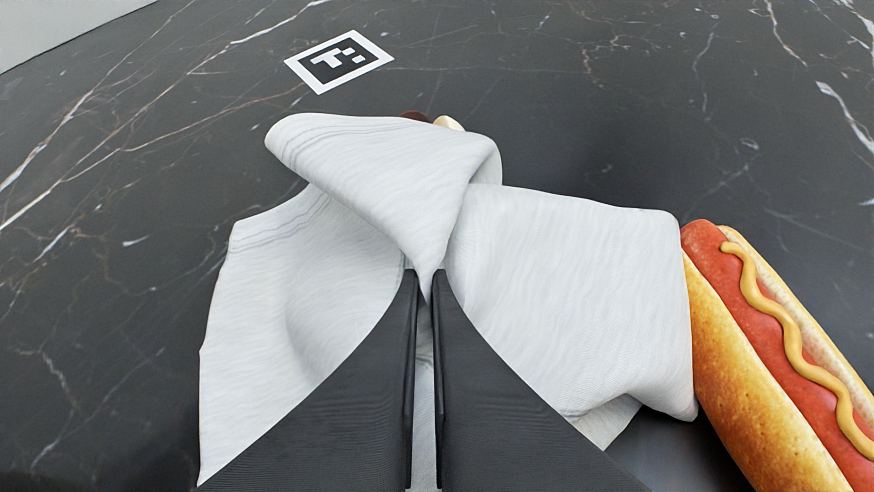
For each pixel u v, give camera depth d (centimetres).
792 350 16.5
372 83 38.1
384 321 12.7
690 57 36.6
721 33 38.5
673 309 17.2
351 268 20.1
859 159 28.5
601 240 18.8
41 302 27.8
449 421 8.7
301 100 37.7
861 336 21.4
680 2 42.2
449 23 43.0
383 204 17.3
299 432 8.1
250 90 39.5
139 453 21.5
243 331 24.6
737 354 17.5
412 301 14.3
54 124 40.3
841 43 36.6
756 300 17.9
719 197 27.6
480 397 9.3
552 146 31.6
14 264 30.0
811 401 15.8
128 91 42.0
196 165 34.2
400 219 16.9
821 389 15.8
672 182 28.7
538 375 16.8
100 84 43.6
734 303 18.6
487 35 41.1
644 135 31.5
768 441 16.0
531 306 18.5
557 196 19.9
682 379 17.1
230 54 43.8
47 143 38.5
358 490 6.8
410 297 14.5
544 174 30.1
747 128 31.1
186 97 40.1
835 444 14.8
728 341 17.8
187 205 31.6
